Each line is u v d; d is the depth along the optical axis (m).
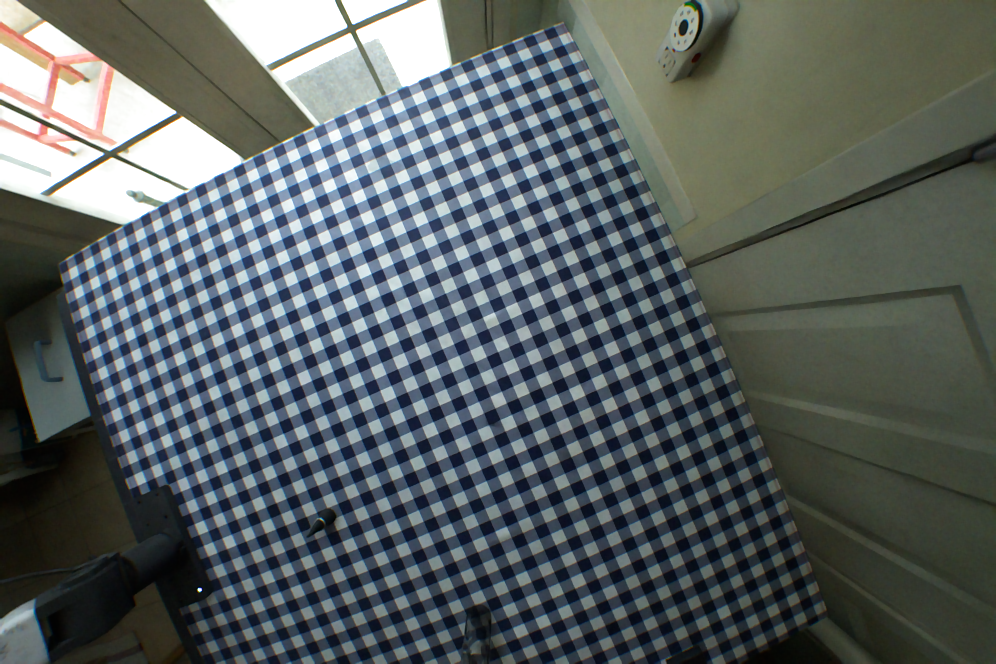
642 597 0.391
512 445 0.400
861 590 0.513
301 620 0.392
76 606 0.262
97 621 0.270
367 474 0.400
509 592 0.392
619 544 0.394
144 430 0.404
